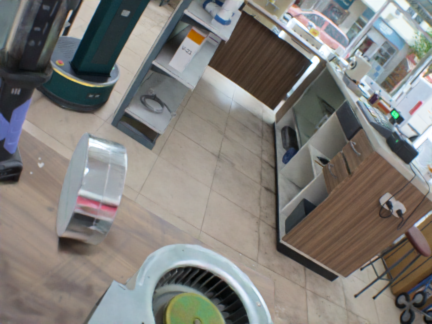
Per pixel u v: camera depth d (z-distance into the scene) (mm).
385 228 1951
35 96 1865
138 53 3112
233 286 434
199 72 2124
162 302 415
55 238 413
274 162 3116
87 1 3359
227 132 2989
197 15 1738
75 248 422
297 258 2193
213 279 477
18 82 322
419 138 5906
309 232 2039
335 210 1930
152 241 510
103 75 1965
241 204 2328
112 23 1712
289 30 3112
